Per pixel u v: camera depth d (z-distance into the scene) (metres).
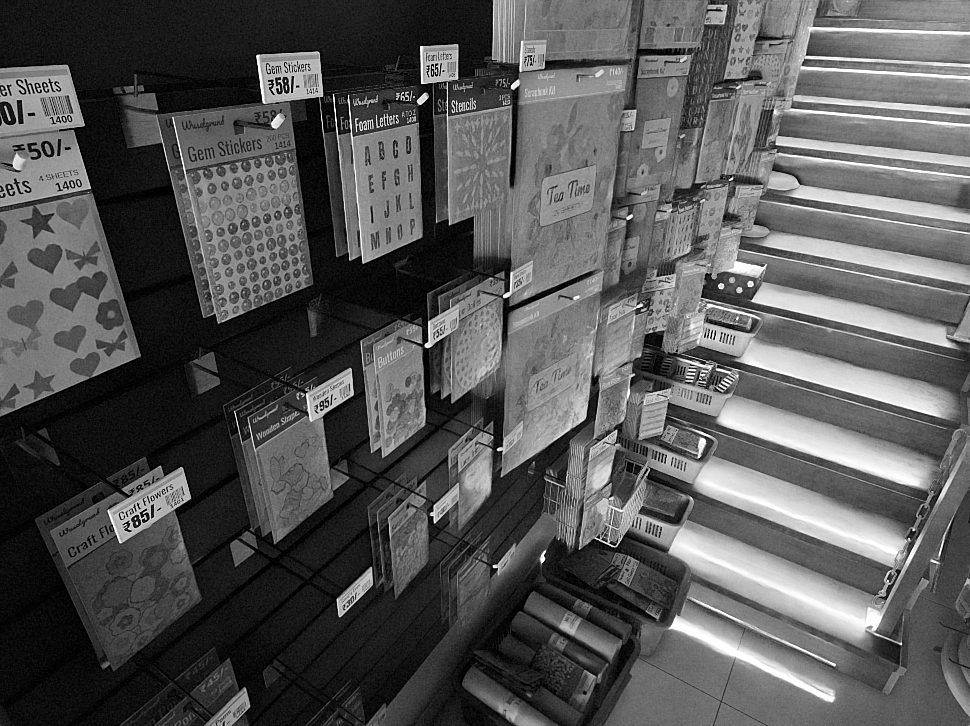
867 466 2.100
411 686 1.626
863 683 1.943
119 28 0.588
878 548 1.997
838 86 2.933
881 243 2.544
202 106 0.678
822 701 1.889
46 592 0.687
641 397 2.043
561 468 1.967
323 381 0.972
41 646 0.700
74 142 0.445
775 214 2.716
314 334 0.921
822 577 2.097
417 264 1.091
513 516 1.853
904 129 2.693
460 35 1.012
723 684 1.930
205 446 0.814
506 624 1.905
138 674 0.829
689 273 1.968
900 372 2.310
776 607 1.987
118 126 0.612
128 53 0.600
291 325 0.881
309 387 0.723
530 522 2.000
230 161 0.553
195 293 0.737
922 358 2.251
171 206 0.681
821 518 2.111
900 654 1.852
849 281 2.472
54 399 0.635
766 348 2.476
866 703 1.886
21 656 0.683
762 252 2.577
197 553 0.855
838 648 1.942
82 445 0.673
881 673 1.896
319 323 0.923
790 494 2.213
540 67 0.804
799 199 2.614
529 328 1.196
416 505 1.019
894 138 2.725
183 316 0.732
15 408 0.460
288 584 1.043
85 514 0.532
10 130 0.346
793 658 2.013
